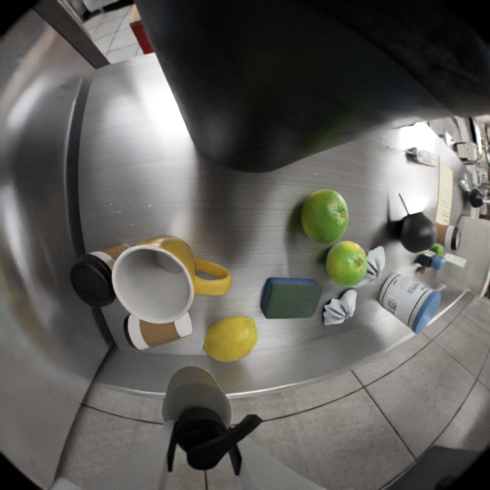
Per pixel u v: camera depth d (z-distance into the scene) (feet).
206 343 0.843
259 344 1.089
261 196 0.842
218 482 0.297
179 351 1.024
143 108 0.636
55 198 0.555
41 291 0.453
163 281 0.791
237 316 0.916
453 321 0.940
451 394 0.325
